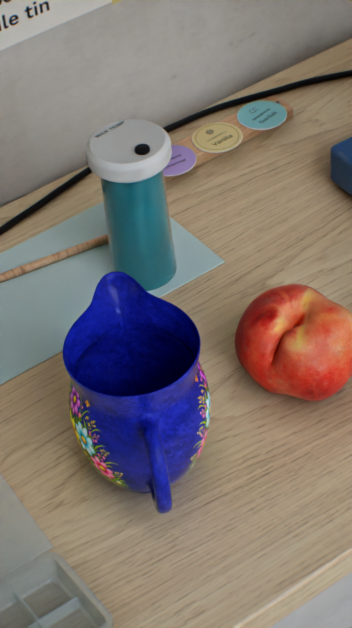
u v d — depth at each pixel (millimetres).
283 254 1175
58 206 1252
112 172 1061
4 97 1220
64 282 1171
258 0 1342
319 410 1039
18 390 1083
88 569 948
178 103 1352
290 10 1376
